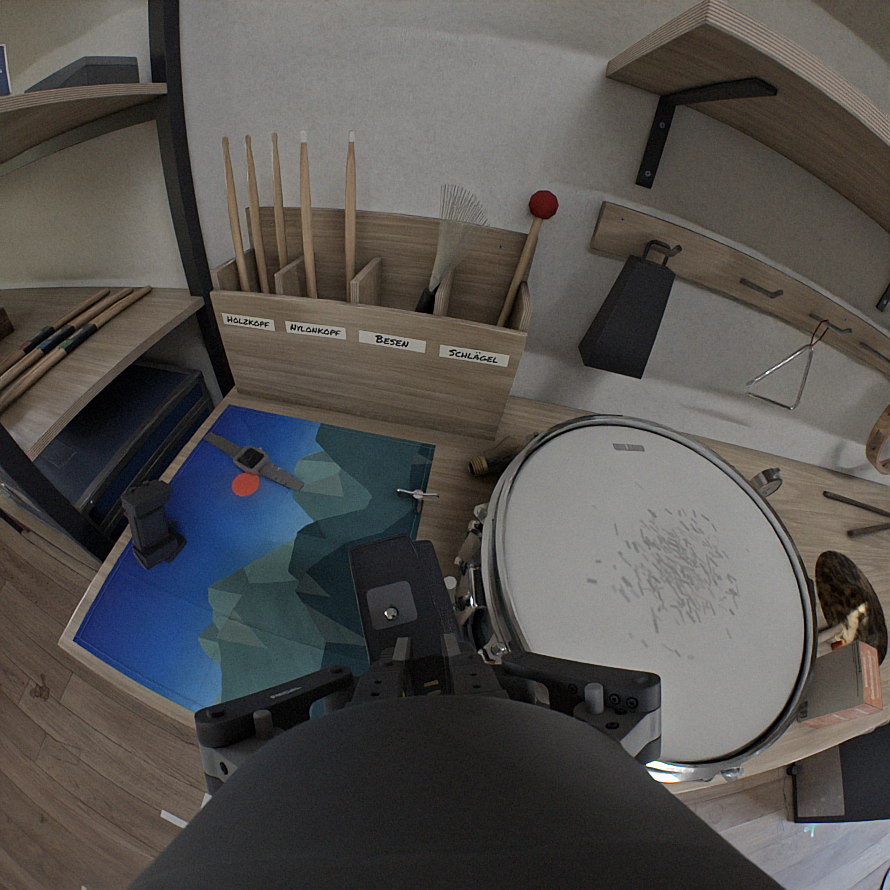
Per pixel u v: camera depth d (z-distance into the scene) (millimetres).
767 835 489
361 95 361
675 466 362
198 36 288
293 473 487
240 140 410
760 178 320
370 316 454
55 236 531
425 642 185
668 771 151
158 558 334
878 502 554
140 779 602
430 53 315
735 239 391
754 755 138
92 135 372
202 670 285
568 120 348
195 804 604
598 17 245
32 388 356
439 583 224
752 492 335
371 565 218
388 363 503
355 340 484
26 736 529
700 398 595
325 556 404
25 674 677
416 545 239
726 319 479
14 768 428
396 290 551
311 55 322
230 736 65
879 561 421
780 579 257
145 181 454
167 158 396
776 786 621
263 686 288
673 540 290
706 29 112
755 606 238
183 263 529
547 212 410
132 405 594
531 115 354
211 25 278
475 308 552
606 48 271
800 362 485
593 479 337
